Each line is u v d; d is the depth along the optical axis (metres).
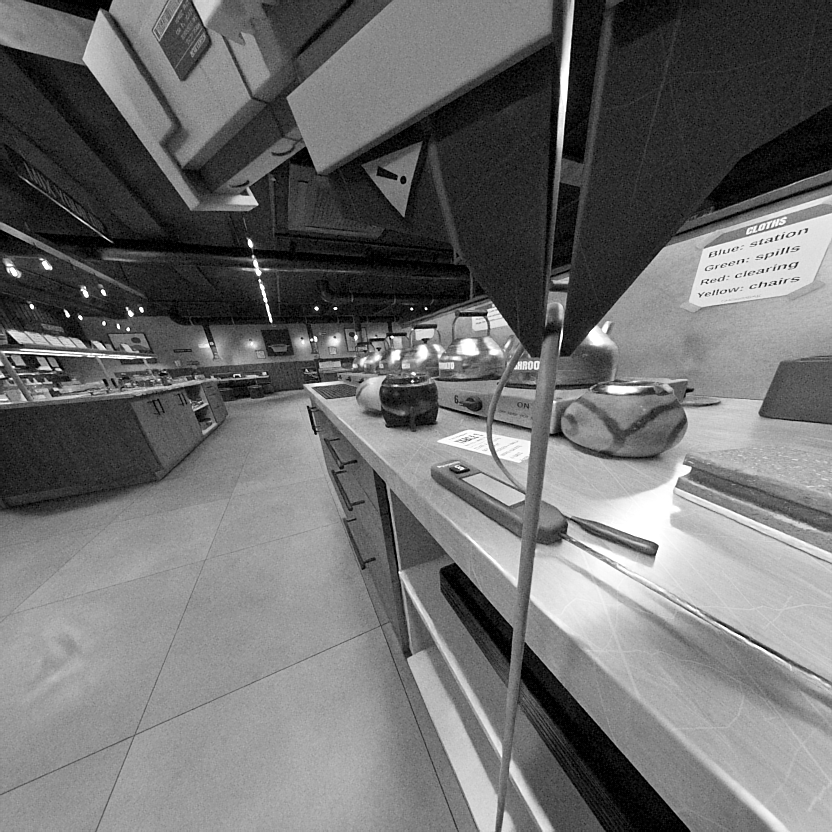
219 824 0.469
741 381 0.463
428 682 0.579
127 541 1.292
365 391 0.496
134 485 1.948
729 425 0.333
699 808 0.074
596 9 1.129
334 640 0.766
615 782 0.223
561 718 0.263
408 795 0.486
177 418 2.445
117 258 2.723
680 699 0.083
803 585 0.117
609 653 0.096
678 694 0.084
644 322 0.564
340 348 8.757
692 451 0.264
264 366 8.054
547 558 0.142
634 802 0.214
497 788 0.432
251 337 7.706
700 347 0.498
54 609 0.934
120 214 2.327
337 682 0.665
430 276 4.012
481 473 0.215
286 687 0.662
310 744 0.560
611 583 0.124
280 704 0.629
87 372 6.606
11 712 0.649
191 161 0.066
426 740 0.554
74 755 0.567
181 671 0.713
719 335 0.474
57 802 0.505
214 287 4.610
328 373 3.979
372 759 0.533
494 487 0.192
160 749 0.567
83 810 0.494
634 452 0.245
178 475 2.082
